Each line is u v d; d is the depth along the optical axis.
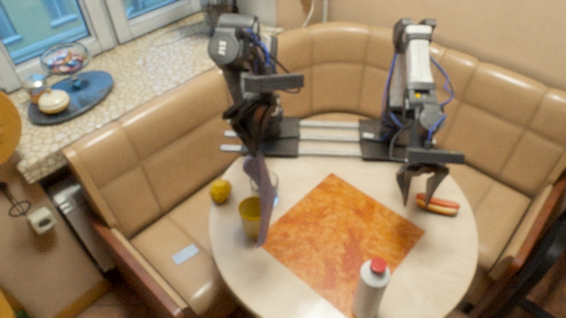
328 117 1.931
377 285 0.812
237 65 0.714
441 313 0.950
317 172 1.283
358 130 1.428
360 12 1.859
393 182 1.251
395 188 1.233
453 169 1.678
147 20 1.696
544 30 1.367
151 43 1.678
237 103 0.733
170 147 1.433
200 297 1.286
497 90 1.488
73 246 1.501
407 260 1.054
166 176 1.466
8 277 1.346
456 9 1.542
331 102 1.946
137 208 1.422
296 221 1.145
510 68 1.520
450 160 0.854
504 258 1.312
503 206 1.533
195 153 1.528
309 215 1.160
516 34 1.439
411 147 0.875
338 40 1.751
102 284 1.716
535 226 1.364
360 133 1.362
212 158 1.609
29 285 1.431
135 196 1.394
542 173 1.510
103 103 1.379
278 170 1.289
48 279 1.485
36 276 1.435
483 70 1.505
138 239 1.441
